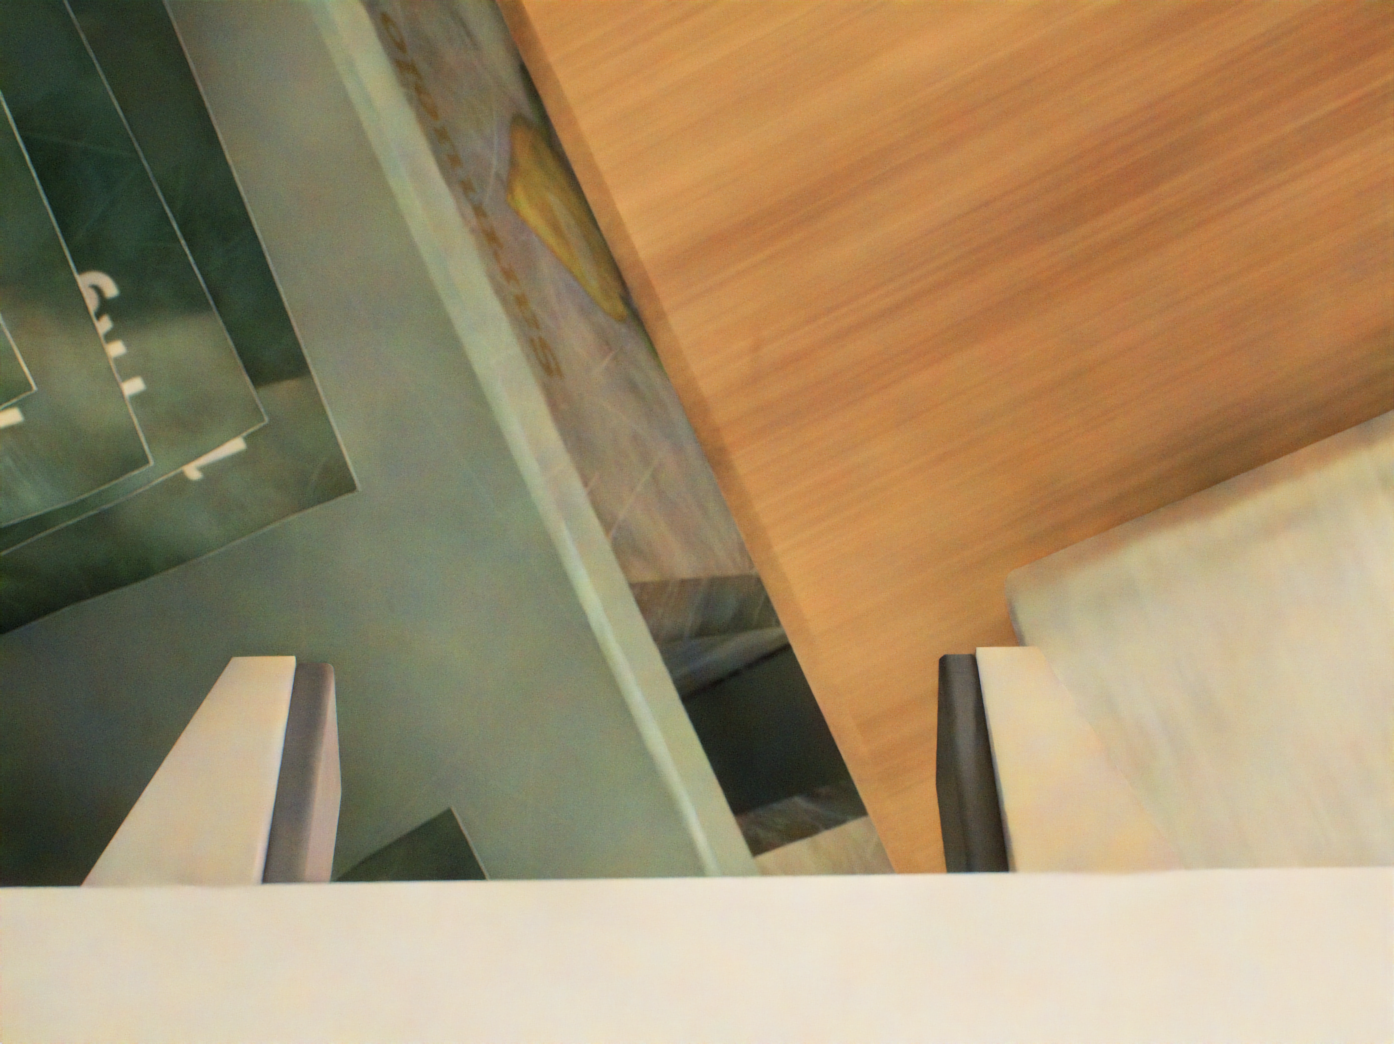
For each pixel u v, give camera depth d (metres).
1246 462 0.451
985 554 0.459
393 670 0.762
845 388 0.462
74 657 0.778
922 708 0.462
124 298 0.702
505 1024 0.131
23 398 0.662
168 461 0.705
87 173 0.705
